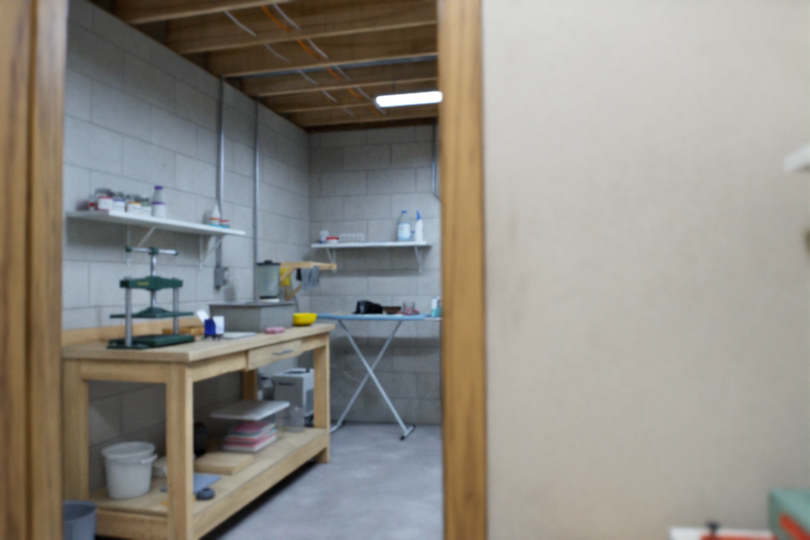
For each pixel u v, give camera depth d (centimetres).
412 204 472.6
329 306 487.9
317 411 368.5
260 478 282.7
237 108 382.3
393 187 476.8
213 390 351.2
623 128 82.7
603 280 82.9
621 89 82.8
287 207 453.4
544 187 85.1
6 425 102.1
